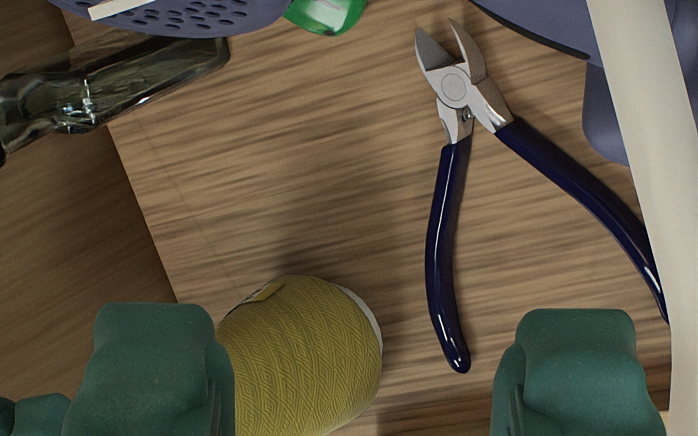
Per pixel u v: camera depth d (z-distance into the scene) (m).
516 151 0.671
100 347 0.250
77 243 0.846
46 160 0.839
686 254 0.107
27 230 0.826
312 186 0.740
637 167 0.107
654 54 0.105
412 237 0.724
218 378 0.257
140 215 0.877
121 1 0.109
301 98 0.727
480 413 0.739
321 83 0.720
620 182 0.667
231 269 0.779
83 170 0.855
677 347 0.108
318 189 0.739
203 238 0.781
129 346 0.250
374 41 0.700
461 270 0.718
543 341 0.254
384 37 0.697
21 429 0.525
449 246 0.710
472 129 0.691
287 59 0.724
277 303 0.721
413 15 0.686
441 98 0.680
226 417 0.260
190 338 0.253
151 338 0.251
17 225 0.823
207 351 0.256
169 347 0.250
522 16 0.528
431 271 0.711
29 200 0.829
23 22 0.840
